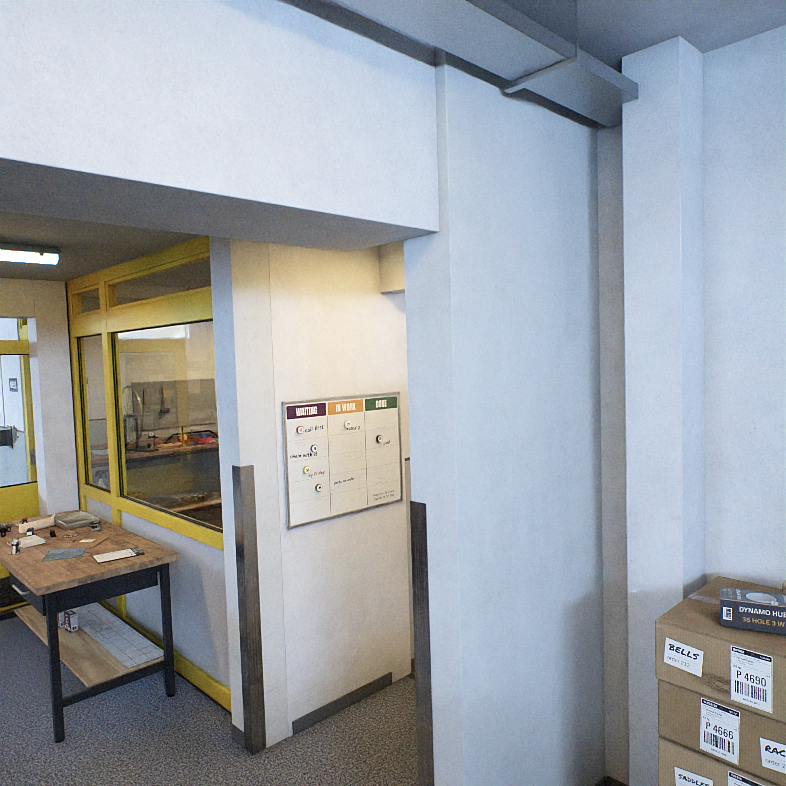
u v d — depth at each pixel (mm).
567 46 1853
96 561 3365
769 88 2061
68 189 1341
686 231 2127
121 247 3469
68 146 1203
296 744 3032
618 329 2483
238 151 1452
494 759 2107
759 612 1755
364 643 3426
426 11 1577
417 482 2067
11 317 4616
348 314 3304
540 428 2258
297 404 3080
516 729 2192
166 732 3164
